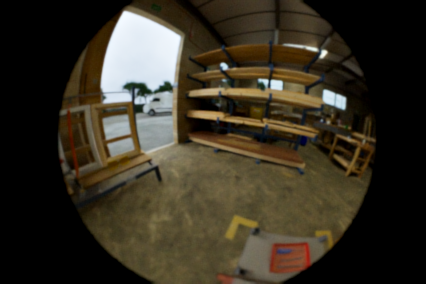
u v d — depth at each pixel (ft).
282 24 3.224
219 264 0.665
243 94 3.781
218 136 5.943
